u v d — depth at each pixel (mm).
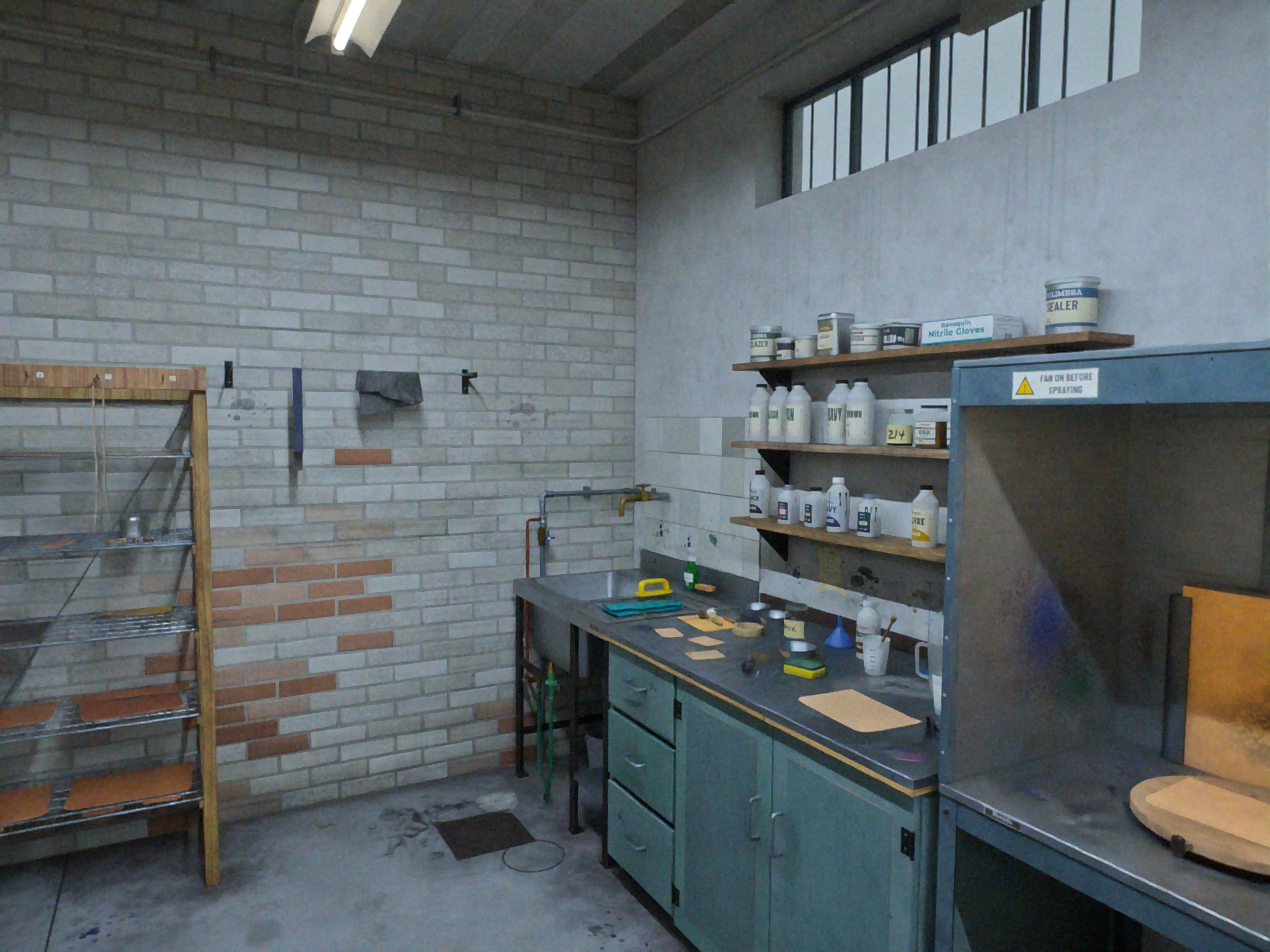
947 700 1570
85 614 2907
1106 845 1357
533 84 3599
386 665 3457
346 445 3326
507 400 3631
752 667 2326
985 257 2222
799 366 2709
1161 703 1745
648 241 3781
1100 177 1943
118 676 3002
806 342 2693
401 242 3380
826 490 2788
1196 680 1657
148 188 2953
